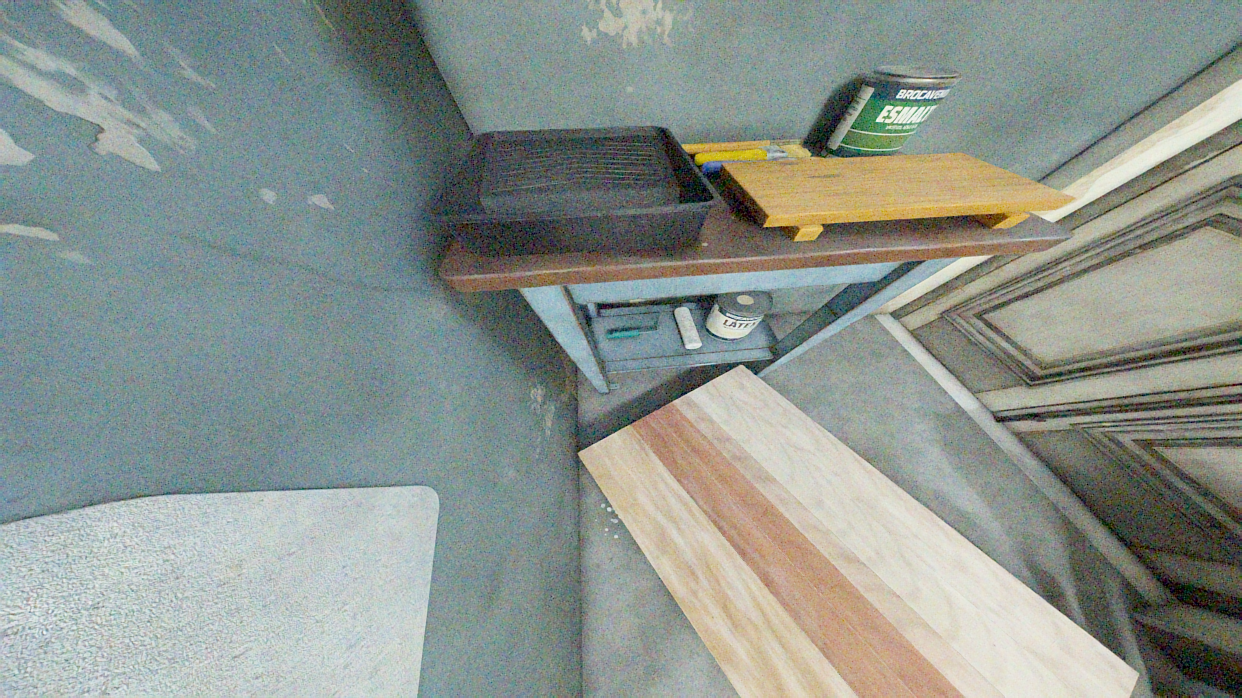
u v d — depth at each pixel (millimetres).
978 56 432
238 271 146
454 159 387
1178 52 455
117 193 113
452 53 369
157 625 107
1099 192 667
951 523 758
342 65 229
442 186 274
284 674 139
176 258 126
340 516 175
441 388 288
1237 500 578
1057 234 325
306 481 161
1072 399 773
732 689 577
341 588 170
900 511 711
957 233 327
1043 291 796
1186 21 418
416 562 225
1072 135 576
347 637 169
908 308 1170
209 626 119
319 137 200
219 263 139
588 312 904
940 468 846
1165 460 652
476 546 305
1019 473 837
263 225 160
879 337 1173
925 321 1115
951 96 482
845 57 416
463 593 274
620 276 304
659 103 447
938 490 808
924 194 315
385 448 214
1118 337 687
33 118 98
